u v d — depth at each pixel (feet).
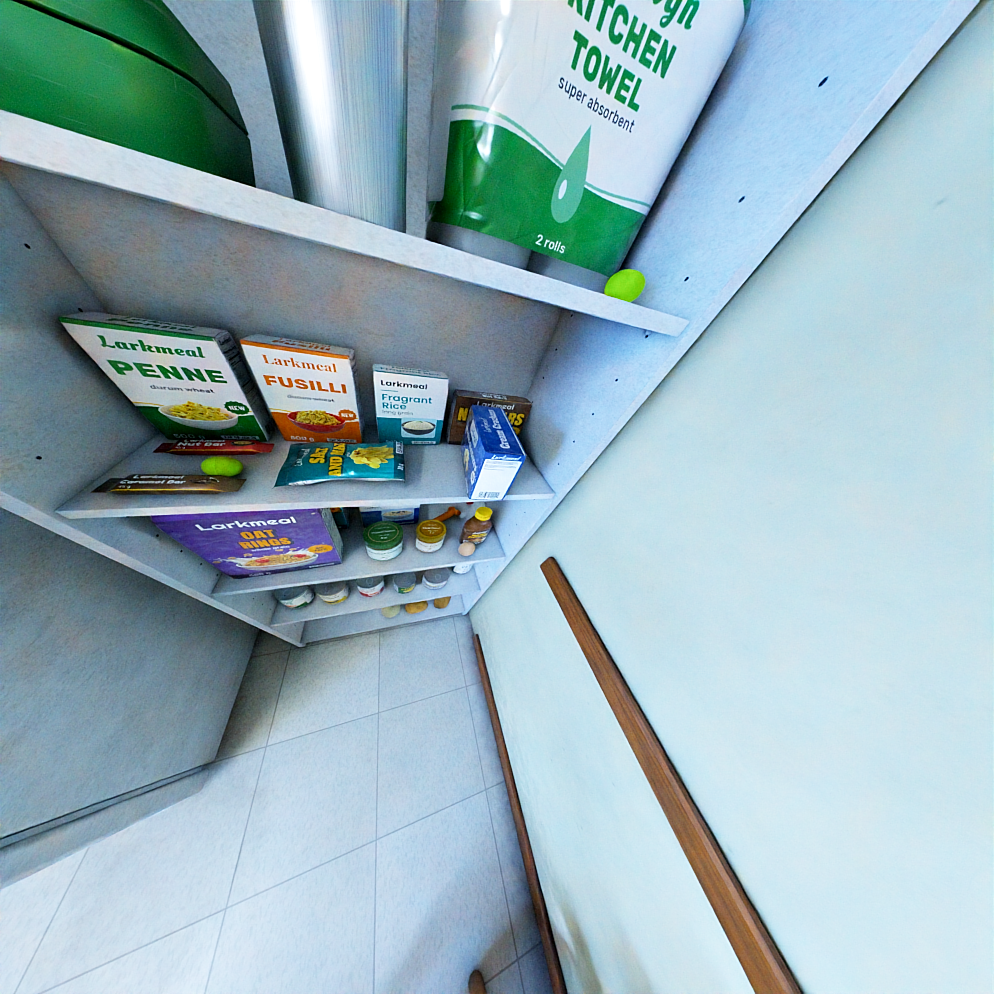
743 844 0.862
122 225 0.923
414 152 0.940
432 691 3.203
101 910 1.846
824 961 0.702
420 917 2.065
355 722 2.852
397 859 2.246
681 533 1.020
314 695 2.955
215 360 1.062
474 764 2.788
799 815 0.738
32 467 0.843
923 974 0.567
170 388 1.099
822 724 0.693
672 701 1.072
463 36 0.577
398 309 1.313
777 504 0.762
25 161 0.391
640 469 1.180
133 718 1.676
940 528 0.536
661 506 1.093
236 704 2.774
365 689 3.087
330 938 1.932
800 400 0.714
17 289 0.821
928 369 0.543
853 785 0.648
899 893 0.592
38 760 1.231
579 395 1.384
